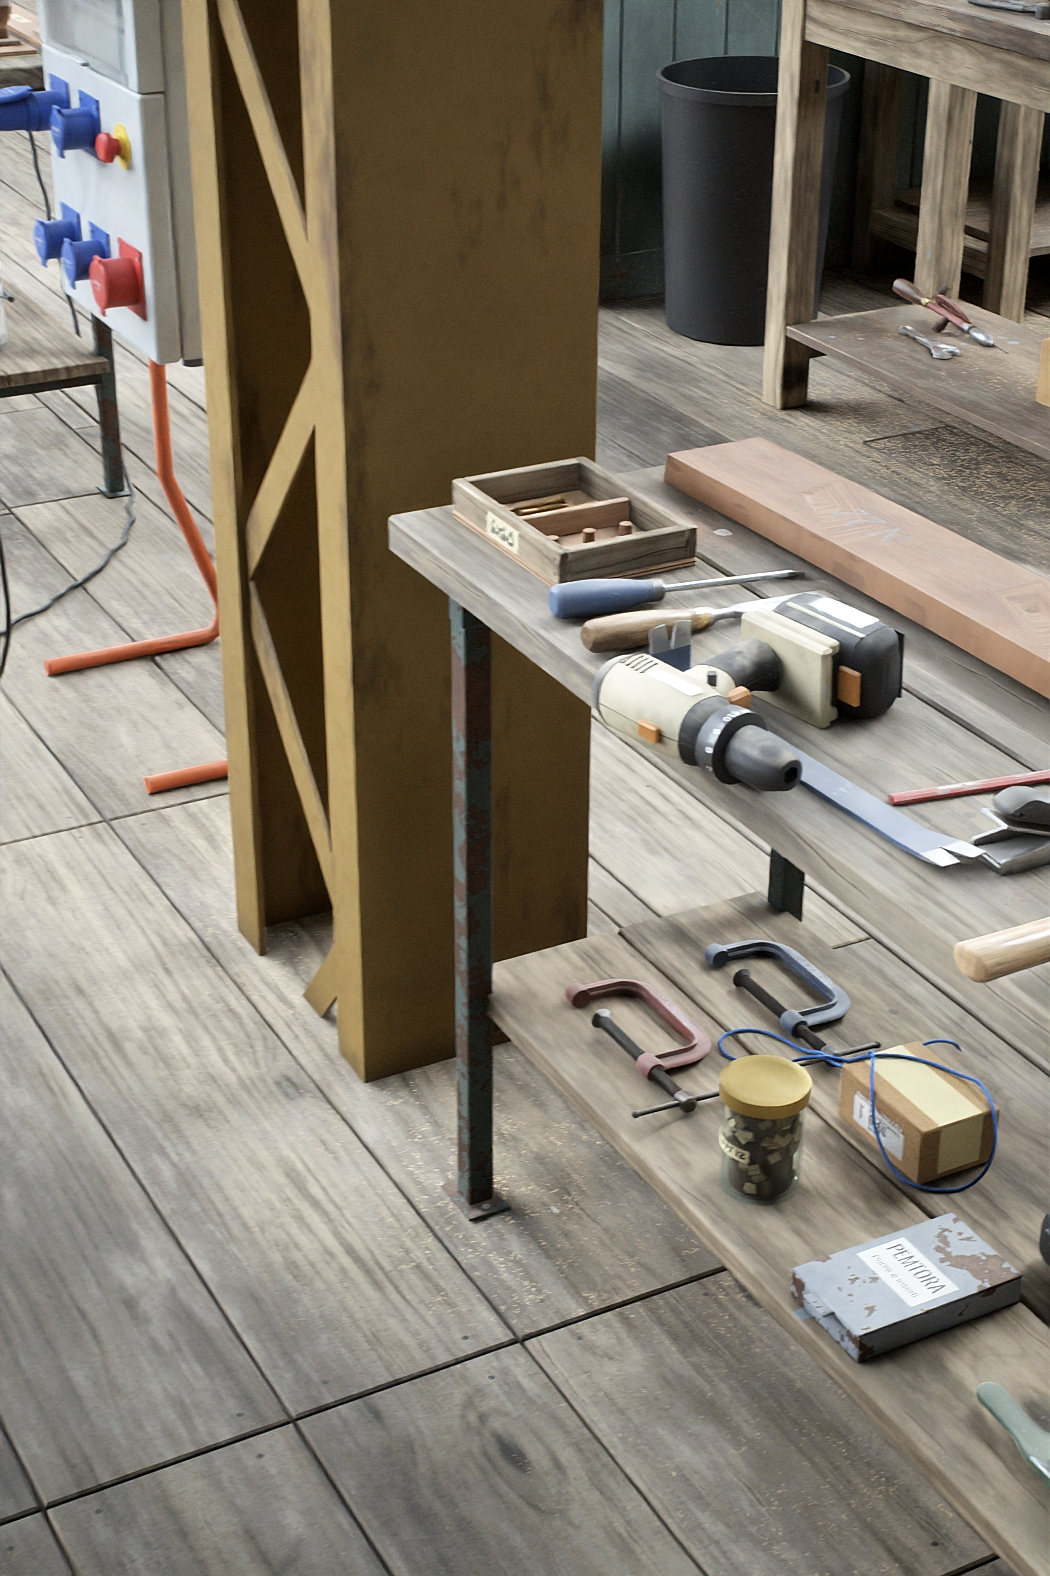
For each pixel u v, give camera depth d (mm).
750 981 2550
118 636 4039
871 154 5865
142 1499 2282
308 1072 2911
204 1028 2989
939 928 1722
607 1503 2278
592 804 3516
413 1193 2697
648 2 5513
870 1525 2256
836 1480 2307
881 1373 2037
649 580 2227
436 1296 2540
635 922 3220
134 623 4086
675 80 5486
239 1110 2835
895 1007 2538
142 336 3338
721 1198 2247
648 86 5600
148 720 3757
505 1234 2633
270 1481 2303
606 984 2543
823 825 1858
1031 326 5612
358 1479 2304
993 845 1817
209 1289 2559
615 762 3636
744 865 3358
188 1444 2346
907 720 2021
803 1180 2272
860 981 2583
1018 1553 1863
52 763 3624
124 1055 2936
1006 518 4534
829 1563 2214
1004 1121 2358
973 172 6137
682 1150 2313
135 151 3200
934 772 1937
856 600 2246
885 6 4445
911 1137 2255
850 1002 2546
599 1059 2449
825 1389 2418
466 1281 2562
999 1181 2273
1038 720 2022
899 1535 2245
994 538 4444
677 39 5586
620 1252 2607
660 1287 2556
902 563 2224
